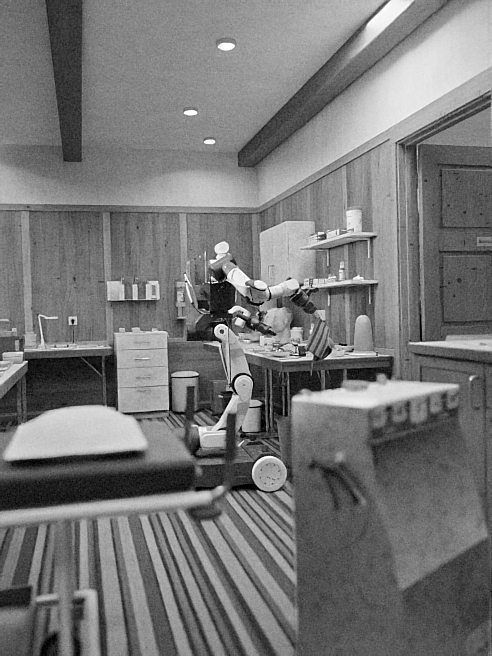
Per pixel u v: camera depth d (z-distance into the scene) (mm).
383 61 4125
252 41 4130
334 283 4521
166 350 6379
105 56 4307
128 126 5935
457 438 1801
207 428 3994
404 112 3884
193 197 6910
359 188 4537
